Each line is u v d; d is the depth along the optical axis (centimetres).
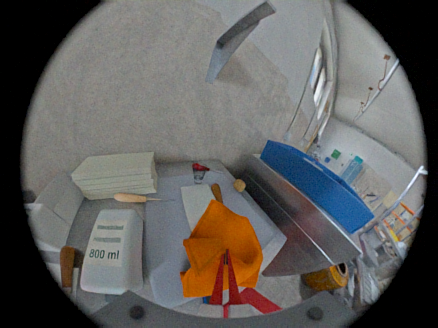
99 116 14.5
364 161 153.5
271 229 23.5
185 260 12.8
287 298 30.5
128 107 19.7
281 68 36.9
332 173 41.5
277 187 33.5
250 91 39.5
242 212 27.4
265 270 35.2
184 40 15.0
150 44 11.4
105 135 18.7
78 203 8.0
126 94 17.0
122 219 10.2
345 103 128.1
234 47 16.6
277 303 28.4
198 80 26.8
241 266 12.0
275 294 36.3
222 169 46.2
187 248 11.8
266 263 14.8
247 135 57.6
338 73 71.0
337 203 16.8
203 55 21.2
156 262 10.5
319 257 15.8
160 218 18.5
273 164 36.6
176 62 19.2
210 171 41.9
